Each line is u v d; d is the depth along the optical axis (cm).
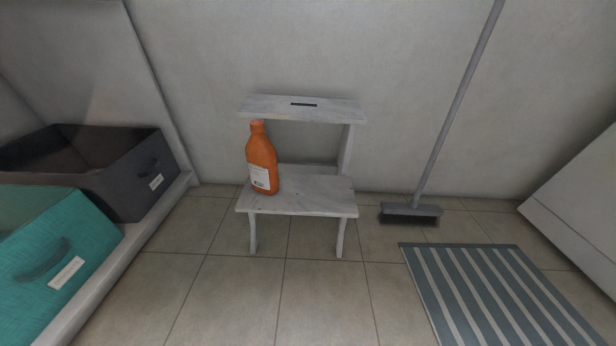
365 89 72.5
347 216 62.2
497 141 85.8
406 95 73.7
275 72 69.3
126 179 65.1
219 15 59.3
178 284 65.2
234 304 61.8
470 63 56.7
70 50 63.2
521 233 91.0
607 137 71.2
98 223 57.4
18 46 62.7
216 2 57.4
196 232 80.9
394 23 59.9
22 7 56.4
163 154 81.8
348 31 61.3
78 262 52.5
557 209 84.1
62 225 48.9
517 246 84.6
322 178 74.5
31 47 62.9
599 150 72.9
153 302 60.8
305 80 70.8
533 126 80.9
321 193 68.0
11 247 40.6
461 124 80.9
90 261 55.7
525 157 91.0
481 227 92.3
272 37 62.6
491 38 61.9
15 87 71.1
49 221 46.4
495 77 69.2
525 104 75.1
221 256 73.6
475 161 92.9
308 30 61.3
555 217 84.8
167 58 67.0
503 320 62.4
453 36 61.7
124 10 57.2
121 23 58.5
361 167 96.3
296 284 67.5
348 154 71.1
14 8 56.6
